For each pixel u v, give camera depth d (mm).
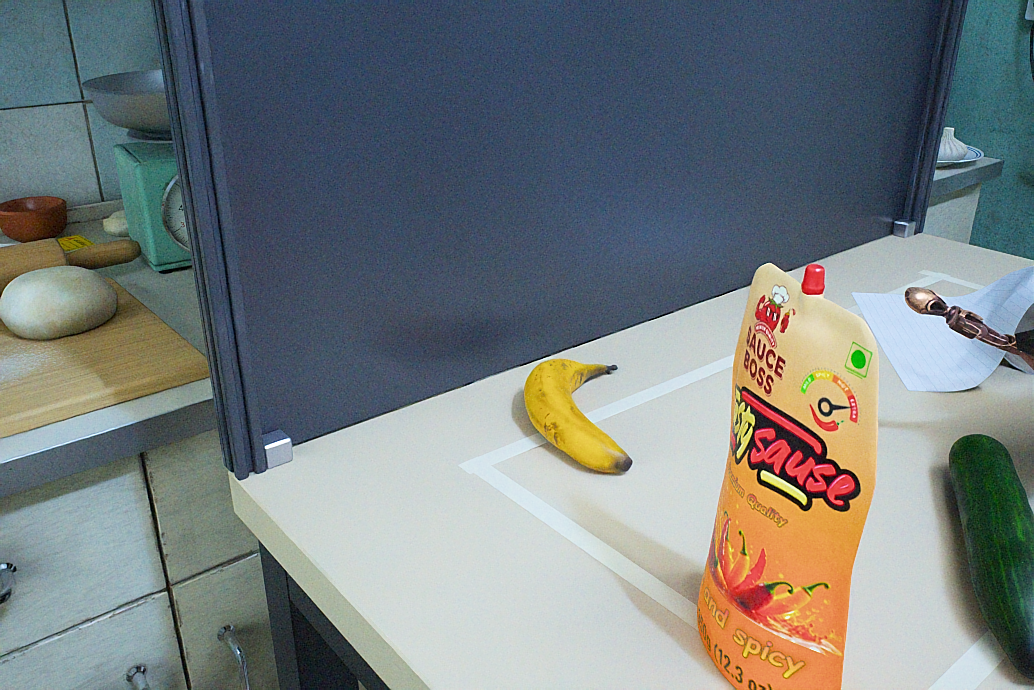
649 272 808
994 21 1914
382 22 562
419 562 505
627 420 656
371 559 508
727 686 422
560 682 424
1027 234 1973
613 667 433
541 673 429
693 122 780
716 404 679
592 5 665
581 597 479
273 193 552
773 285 387
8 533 679
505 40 626
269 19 516
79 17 1095
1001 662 436
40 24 1071
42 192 1131
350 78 560
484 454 612
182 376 738
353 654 523
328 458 607
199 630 818
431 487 575
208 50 480
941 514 549
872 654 441
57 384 709
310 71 542
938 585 489
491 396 690
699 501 561
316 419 627
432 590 484
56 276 795
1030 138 1918
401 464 600
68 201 1154
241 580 830
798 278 934
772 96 840
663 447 621
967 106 2003
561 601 476
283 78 532
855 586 488
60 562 713
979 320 557
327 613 510
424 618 464
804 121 886
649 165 762
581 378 691
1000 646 446
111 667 773
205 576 804
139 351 767
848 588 364
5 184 1102
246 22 508
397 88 583
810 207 943
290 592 587
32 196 1126
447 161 627
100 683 771
